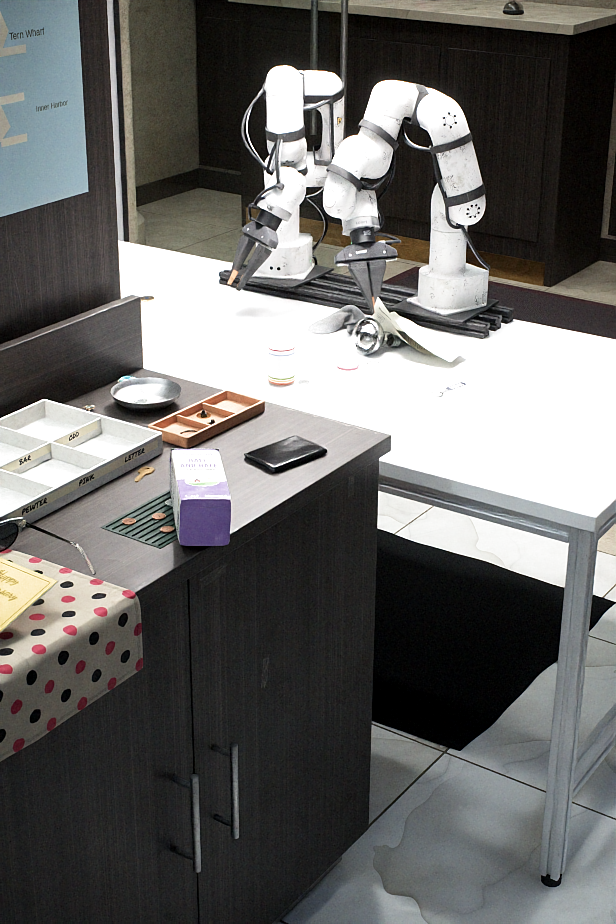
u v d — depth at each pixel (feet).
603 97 19.829
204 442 7.654
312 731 7.968
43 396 7.982
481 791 9.760
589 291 19.736
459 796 9.709
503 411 9.128
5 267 7.714
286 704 7.656
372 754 10.129
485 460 8.449
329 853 8.506
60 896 6.395
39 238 7.872
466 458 8.472
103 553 6.522
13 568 6.081
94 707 6.268
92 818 6.454
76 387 8.190
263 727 7.514
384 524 13.346
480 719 10.501
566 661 8.275
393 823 9.448
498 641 11.477
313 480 7.236
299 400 9.272
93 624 5.991
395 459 8.453
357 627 8.113
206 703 7.005
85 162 8.025
